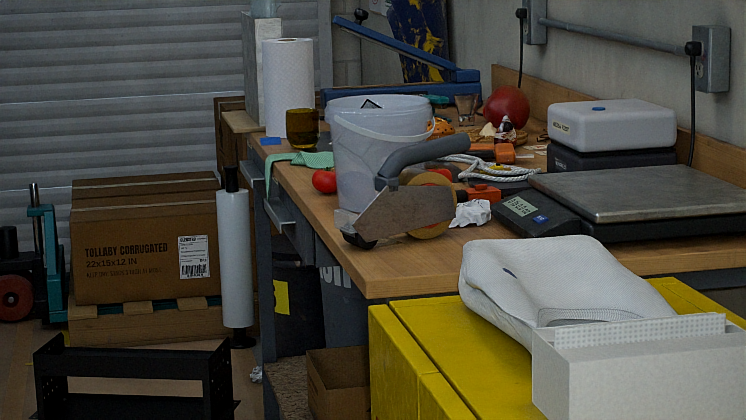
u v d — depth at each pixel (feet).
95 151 18.224
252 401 13.284
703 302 6.041
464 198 8.004
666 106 8.837
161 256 15.302
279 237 14.784
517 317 5.178
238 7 18.243
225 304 14.858
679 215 6.899
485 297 5.763
